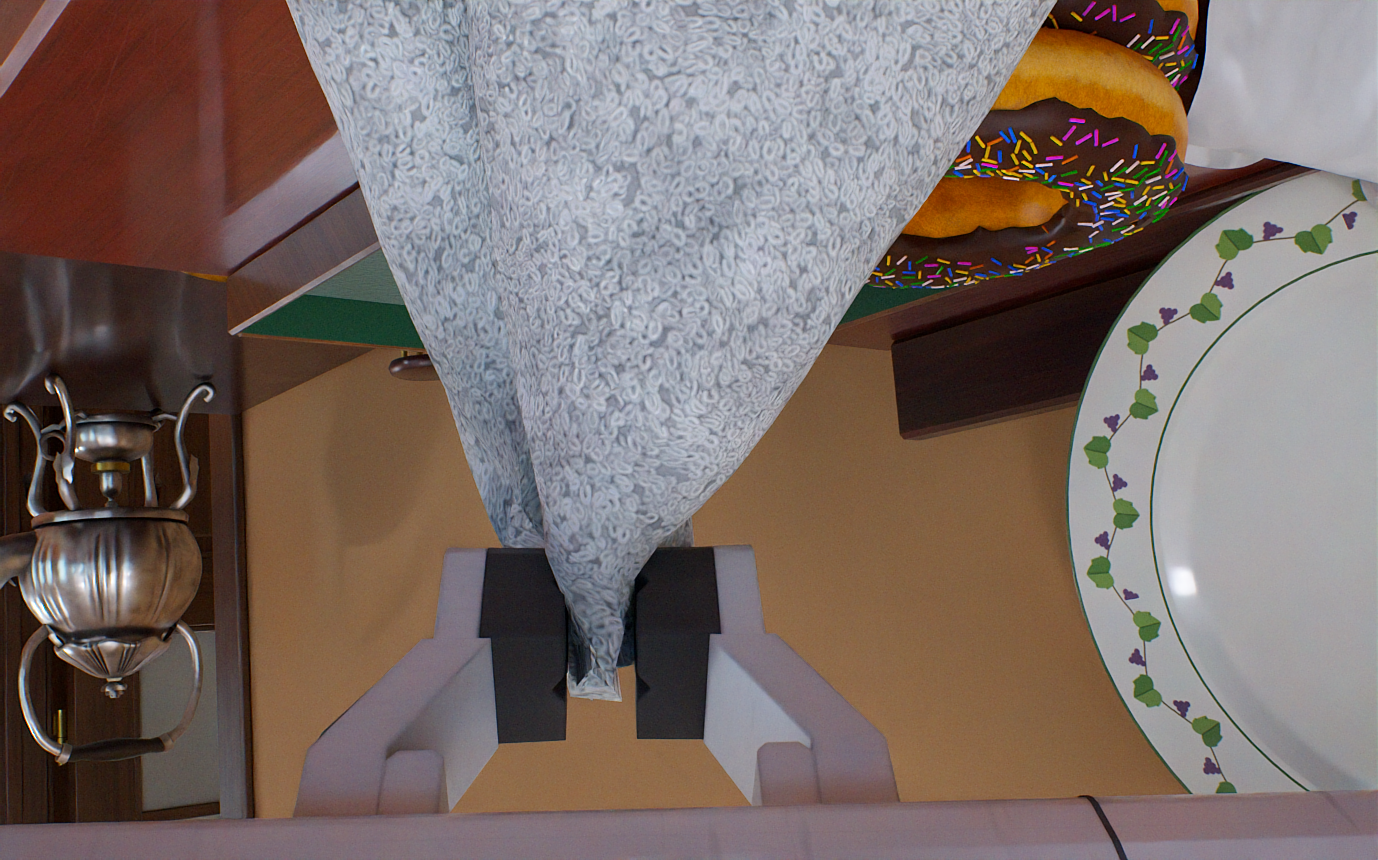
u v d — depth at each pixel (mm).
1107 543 626
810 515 855
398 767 137
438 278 166
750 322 148
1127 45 315
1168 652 622
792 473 869
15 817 2489
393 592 1273
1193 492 604
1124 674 634
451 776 155
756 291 147
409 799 134
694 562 166
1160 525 612
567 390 151
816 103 142
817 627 847
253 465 1536
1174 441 598
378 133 160
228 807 1524
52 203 450
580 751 1036
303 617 1422
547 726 164
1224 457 590
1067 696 707
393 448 1282
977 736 750
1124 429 607
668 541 178
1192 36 336
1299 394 560
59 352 1203
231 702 1527
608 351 148
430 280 167
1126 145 296
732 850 122
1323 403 554
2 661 2527
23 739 2528
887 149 147
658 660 159
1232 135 356
